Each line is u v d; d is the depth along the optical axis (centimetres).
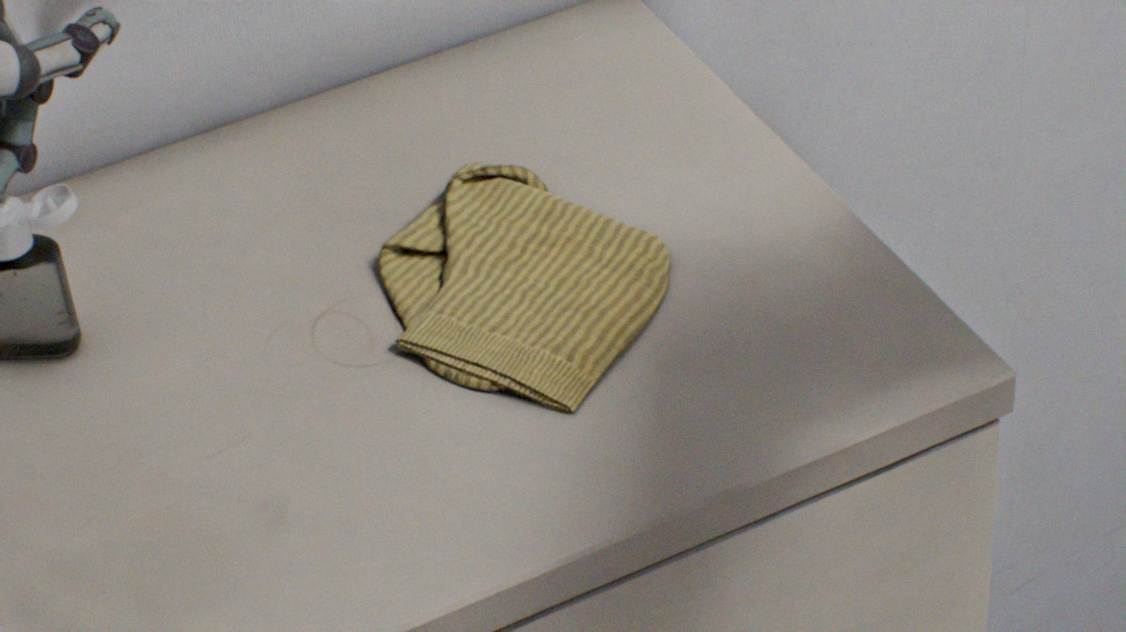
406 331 112.5
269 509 105.8
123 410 111.1
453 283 114.6
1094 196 162.4
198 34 123.4
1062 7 150.8
